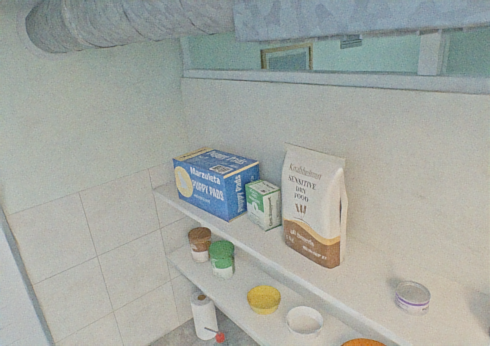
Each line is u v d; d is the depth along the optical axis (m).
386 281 0.817
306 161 0.865
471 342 0.643
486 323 0.679
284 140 1.097
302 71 1.009
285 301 1.253
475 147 0.680
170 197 1.379
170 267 1.688
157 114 1.454
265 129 1.151
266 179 1.228
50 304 1.354
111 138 1.354
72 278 1.386
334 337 1.086
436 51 0.704
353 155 0.911
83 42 0.764
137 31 0.547
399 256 0.894
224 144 1.367
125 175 1.428
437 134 0.729
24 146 1.169
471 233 0.735
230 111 1.271
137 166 1.453
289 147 0.918
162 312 1.723
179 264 1.524
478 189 0.698
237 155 1.253
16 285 1.245
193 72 1.419
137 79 1.364
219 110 1.323
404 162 0.806
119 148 1.385
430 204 0.787
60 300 1.376
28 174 1.197
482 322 0.682
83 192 1.334
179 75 1.476
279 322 1.166
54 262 1.326
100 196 1.381
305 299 1.252
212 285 1.374
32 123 1.168
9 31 1.067
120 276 1.524
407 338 0.666
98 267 1.447
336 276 0.852
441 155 0.735
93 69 1.251
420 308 0.707
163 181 1.550
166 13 0.443
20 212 1.209
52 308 1.362
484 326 0.673
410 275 0.828
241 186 1.149
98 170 1.351
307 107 0.983
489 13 0.192
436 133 0.730
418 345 0.649
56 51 1.049
